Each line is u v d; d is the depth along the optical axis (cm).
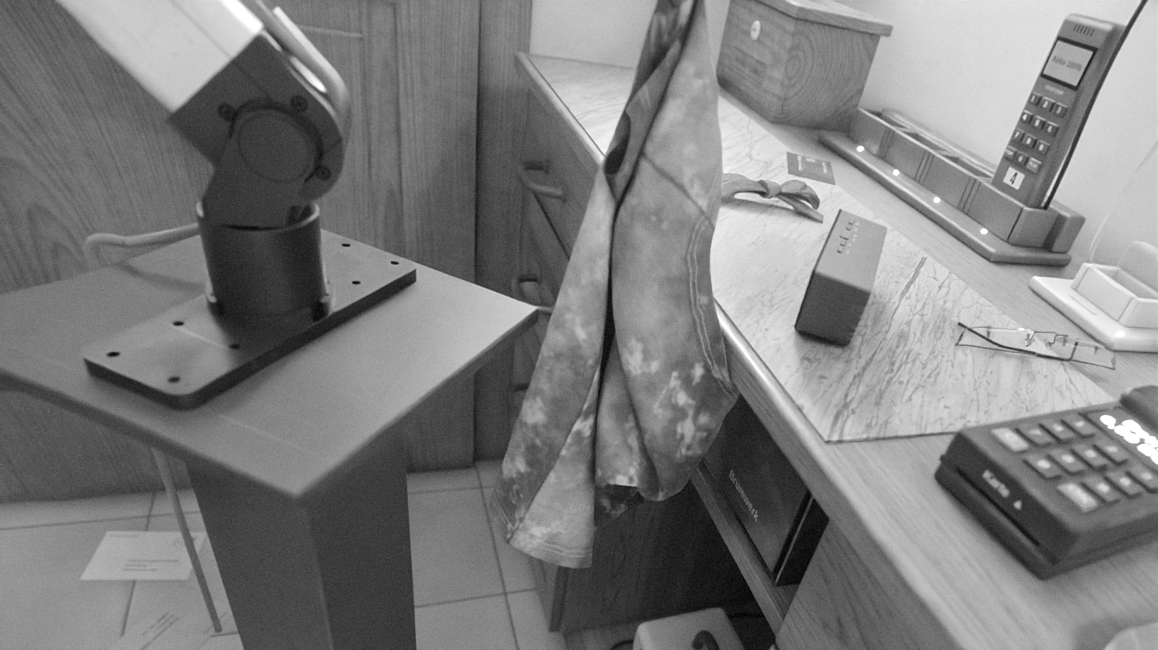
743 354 44.9
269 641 57.6
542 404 48.5
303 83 33.3
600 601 115.1
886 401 43.3
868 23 88.4
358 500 50.5
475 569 135.3
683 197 40.6
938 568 32.8
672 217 41.0
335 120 34.8
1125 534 34.3
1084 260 74.7
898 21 101.2
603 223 42.2
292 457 34.8
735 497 56.0
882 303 54.6
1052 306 62.0
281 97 33.5
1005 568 33.7
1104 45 59.3
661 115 38.6
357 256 49.2
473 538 141.2
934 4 94.6
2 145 95.2
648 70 39.2
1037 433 36.7
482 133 115.2
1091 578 34.4
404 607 63.8
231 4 31.9
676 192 40.3
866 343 48.8
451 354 44.2
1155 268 59.8
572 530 54.1
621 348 45.3
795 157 81.6
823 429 39.5
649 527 107.1
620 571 111.8
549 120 88.6
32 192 98.6
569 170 82.3
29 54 90.9
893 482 37.3
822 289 43.1
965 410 44.3
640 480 49.8
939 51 94.7
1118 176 73.7
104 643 109.9
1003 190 70.1
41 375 35.7
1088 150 76.5
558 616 115.7
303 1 94.4
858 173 82.8
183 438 34.3
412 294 48.8
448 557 136.3
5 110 93.4
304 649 56.3
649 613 122.3
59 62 91.7
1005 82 85.5
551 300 96.5
